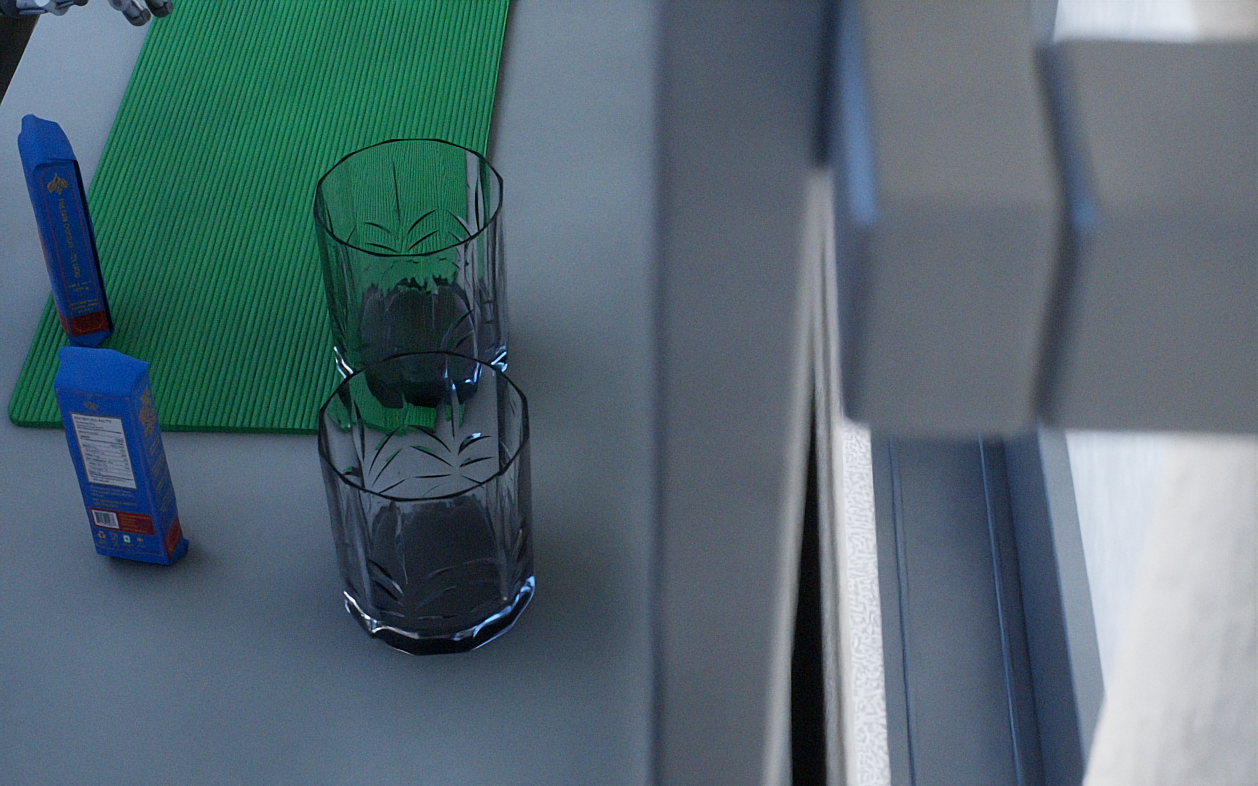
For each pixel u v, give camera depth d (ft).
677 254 0.645
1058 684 2.203
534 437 3.186
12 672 2.858
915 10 0.558
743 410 0.691
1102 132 0.519
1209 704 0.747
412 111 3.772
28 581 2.978
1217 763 0.734
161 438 2.871
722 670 0.785
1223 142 0.516
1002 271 0.508
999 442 2.668
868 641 2.438
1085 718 2.091
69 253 3.186
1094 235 0.500
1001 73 0.537
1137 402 0.537
